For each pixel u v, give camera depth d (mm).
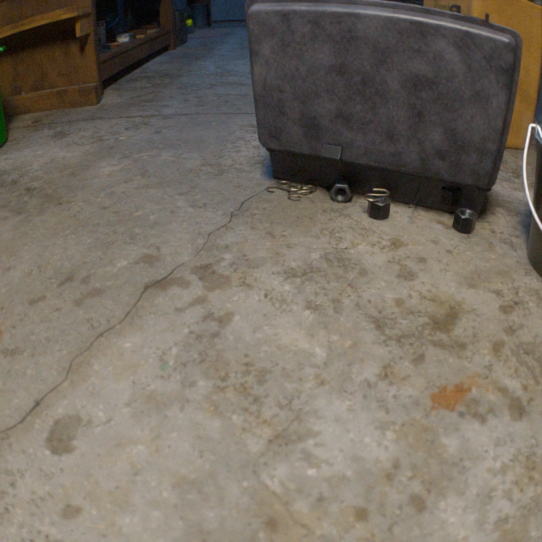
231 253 766
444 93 682
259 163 1095
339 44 696
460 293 676
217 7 4120
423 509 388
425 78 678
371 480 422
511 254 769
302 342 592
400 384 529
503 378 527
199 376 541
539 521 341
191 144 1215
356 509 395
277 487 418
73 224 853
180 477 424
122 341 588
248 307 650
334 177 952
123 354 568
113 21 3712
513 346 574
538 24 1007
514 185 1030
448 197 856
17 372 528
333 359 566
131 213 886
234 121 1389
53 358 555
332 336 601
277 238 806
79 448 443
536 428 455
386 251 773
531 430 453
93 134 1331
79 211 898
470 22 598
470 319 625
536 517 348
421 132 751
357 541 364
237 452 453
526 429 456
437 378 535
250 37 747
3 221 872
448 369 547
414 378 537
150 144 1225
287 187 947
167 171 1060
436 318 628
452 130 723
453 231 833
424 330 608
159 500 400
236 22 4250
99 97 1668
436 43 627
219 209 897
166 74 2105
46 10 1420
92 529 360
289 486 419
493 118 673
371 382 534
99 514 377
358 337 599
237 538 369
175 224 848
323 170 952
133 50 2148
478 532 353
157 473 427
